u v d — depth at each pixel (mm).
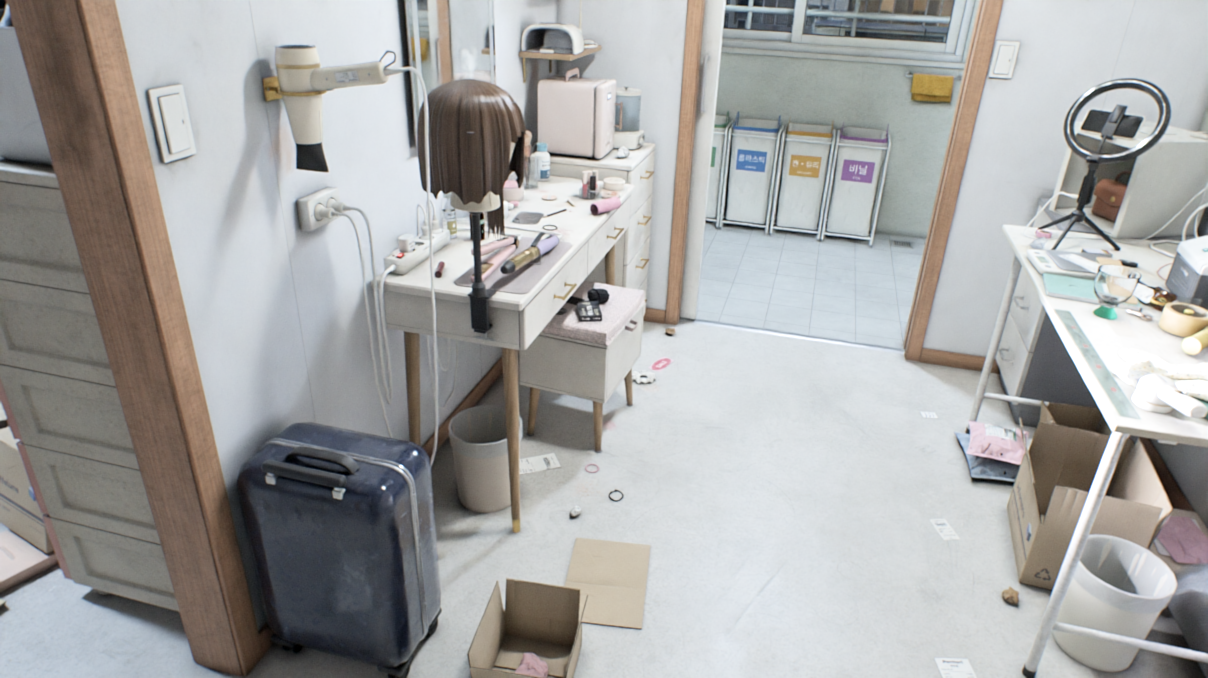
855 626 1946
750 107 4646
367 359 2066
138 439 1501
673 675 1794
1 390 1682
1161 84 2620
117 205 1272
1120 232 2431
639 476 2468
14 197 1433
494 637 1772
